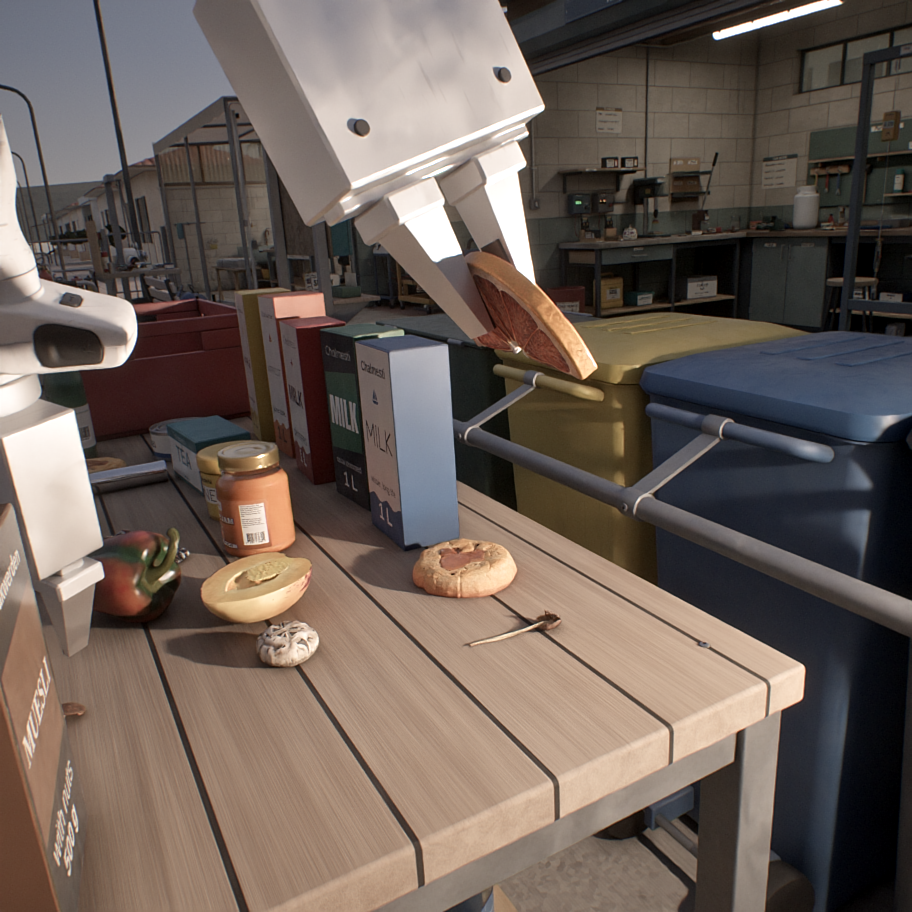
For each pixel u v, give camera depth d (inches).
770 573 35.04
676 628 24.11
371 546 31.44
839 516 41.39
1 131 14.86
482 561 27.57
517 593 26.88
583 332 63.29
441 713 20.55
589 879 56.02
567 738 19.32
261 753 19.35
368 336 33.19
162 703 21.63
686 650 22.88
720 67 301.36
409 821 16.91
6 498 16.19
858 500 40.40
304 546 31.79
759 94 312.25
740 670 21.76
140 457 45.81
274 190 159.60
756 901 24.30
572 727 19.72
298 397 38.92
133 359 49.68
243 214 414.74
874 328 286.08
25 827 13.15
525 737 19.43
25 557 15.64
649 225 302.52
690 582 53.12
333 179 11.12
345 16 11.09
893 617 30.01
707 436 44.95
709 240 290.79
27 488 16.20
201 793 18.08
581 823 19.56
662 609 25.30
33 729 14.01
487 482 76.70
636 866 56.92
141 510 36.95
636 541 59.28
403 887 16.32
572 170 269.03
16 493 16.01
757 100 313.58
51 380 43.12
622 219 295.42
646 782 20.47
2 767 12.75
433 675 22.29
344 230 141.17
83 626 18.84
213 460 33.86
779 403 42.60
